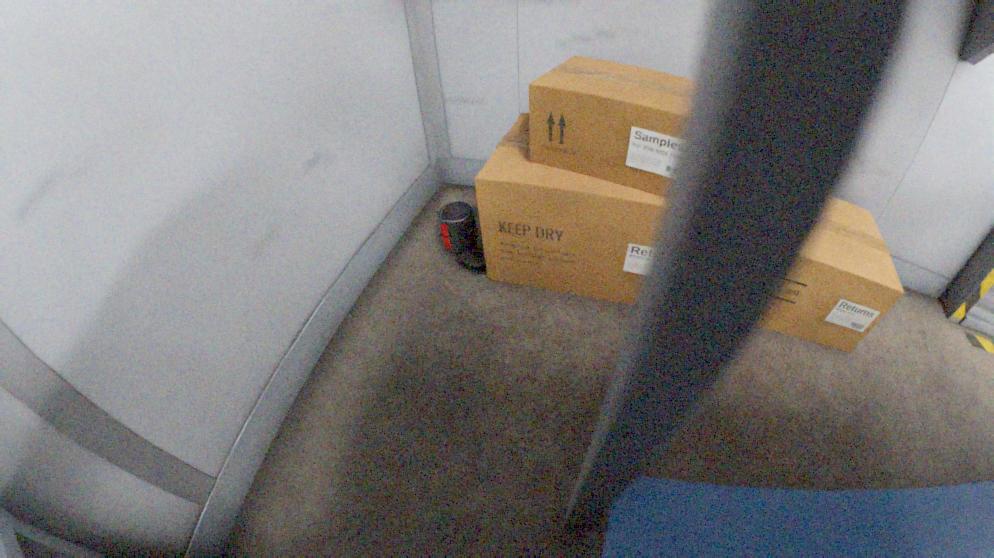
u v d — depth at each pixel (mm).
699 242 82
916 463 506
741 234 77
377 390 620
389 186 774
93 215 205
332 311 670
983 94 373
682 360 118
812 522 285
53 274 165
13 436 105
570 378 645
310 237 578
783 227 73
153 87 229
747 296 91
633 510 307
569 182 587
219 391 429
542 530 490
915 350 673
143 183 260
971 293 641
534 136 582
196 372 385
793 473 528
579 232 631
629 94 497
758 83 52
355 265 714
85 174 182
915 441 534
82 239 196
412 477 531
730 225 76
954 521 249
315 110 502
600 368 657
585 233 630
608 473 229
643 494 316
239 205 415
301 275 576
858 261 560
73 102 138
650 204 559
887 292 535
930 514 263
